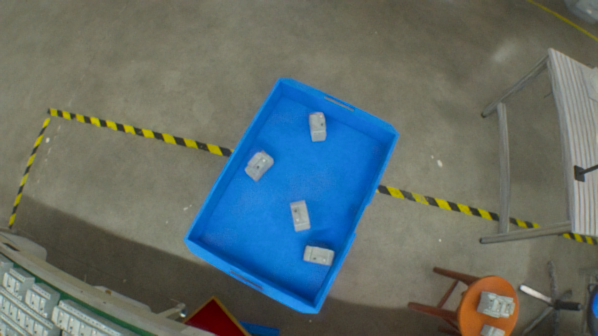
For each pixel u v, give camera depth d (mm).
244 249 878
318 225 899
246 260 869
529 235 1085
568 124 927
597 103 967
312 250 816
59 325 638
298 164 950
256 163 884
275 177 938
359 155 960
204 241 882
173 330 720
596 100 958
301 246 882
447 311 1070
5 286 637
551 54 1030
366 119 898
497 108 1514
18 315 621
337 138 975
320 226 899
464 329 938
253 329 1297
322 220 903
